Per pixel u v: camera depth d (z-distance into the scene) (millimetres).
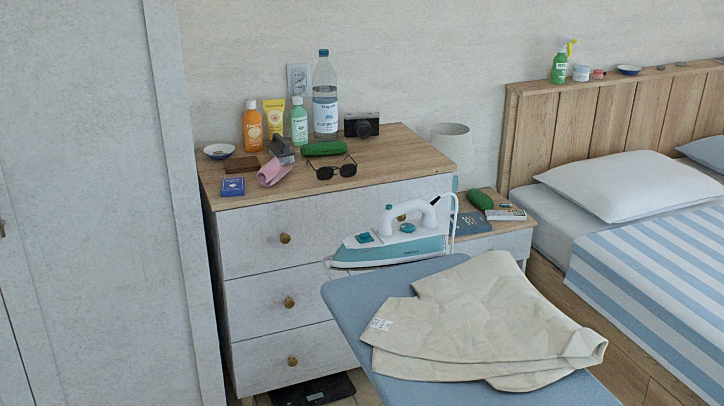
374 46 2306
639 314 2092
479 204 2558
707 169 2915
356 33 2261
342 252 1501
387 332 1263
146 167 1580
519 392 1130
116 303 1705
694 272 2134
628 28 2694
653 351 2042
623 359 2195
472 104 2566
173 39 1469
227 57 2130
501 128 2670
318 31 2207
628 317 2135
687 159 3018
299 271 2057
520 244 2506
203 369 1889
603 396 1122
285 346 2165
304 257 2041
